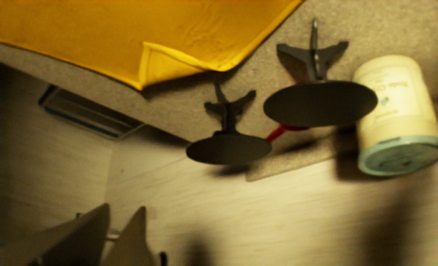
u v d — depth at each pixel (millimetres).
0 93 1104
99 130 1244
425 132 360
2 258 114
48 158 1172
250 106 547
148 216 1015
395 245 490
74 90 519
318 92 341
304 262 598
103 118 1255
